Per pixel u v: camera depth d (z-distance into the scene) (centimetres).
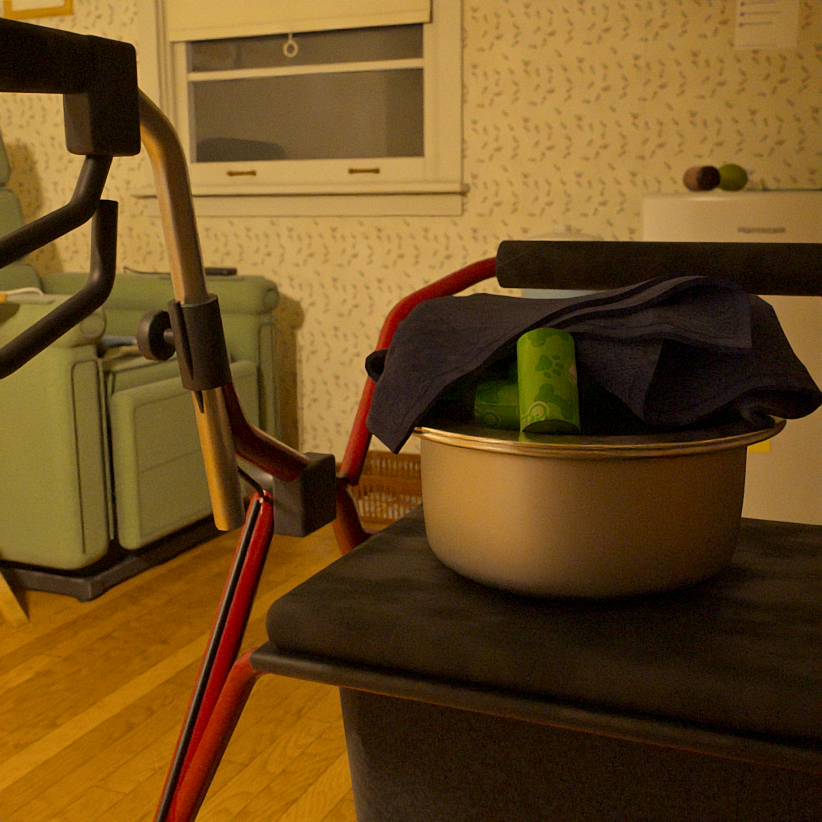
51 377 199.4
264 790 146.4
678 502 57.7
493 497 58.7
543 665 54.4
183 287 64.3
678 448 54.6
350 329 294.3
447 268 280.2
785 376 59.4
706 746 51.1
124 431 213.1
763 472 208.4
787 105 241.4
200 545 253.3
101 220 56.9
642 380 57.6
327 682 59.1
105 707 171.0
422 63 277.3
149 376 227.9
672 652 53.5
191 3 296.3
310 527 78.9
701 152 250.4
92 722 165.9
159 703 172.3
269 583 227.5
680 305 62.1
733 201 201.9
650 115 253.4
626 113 255.5
